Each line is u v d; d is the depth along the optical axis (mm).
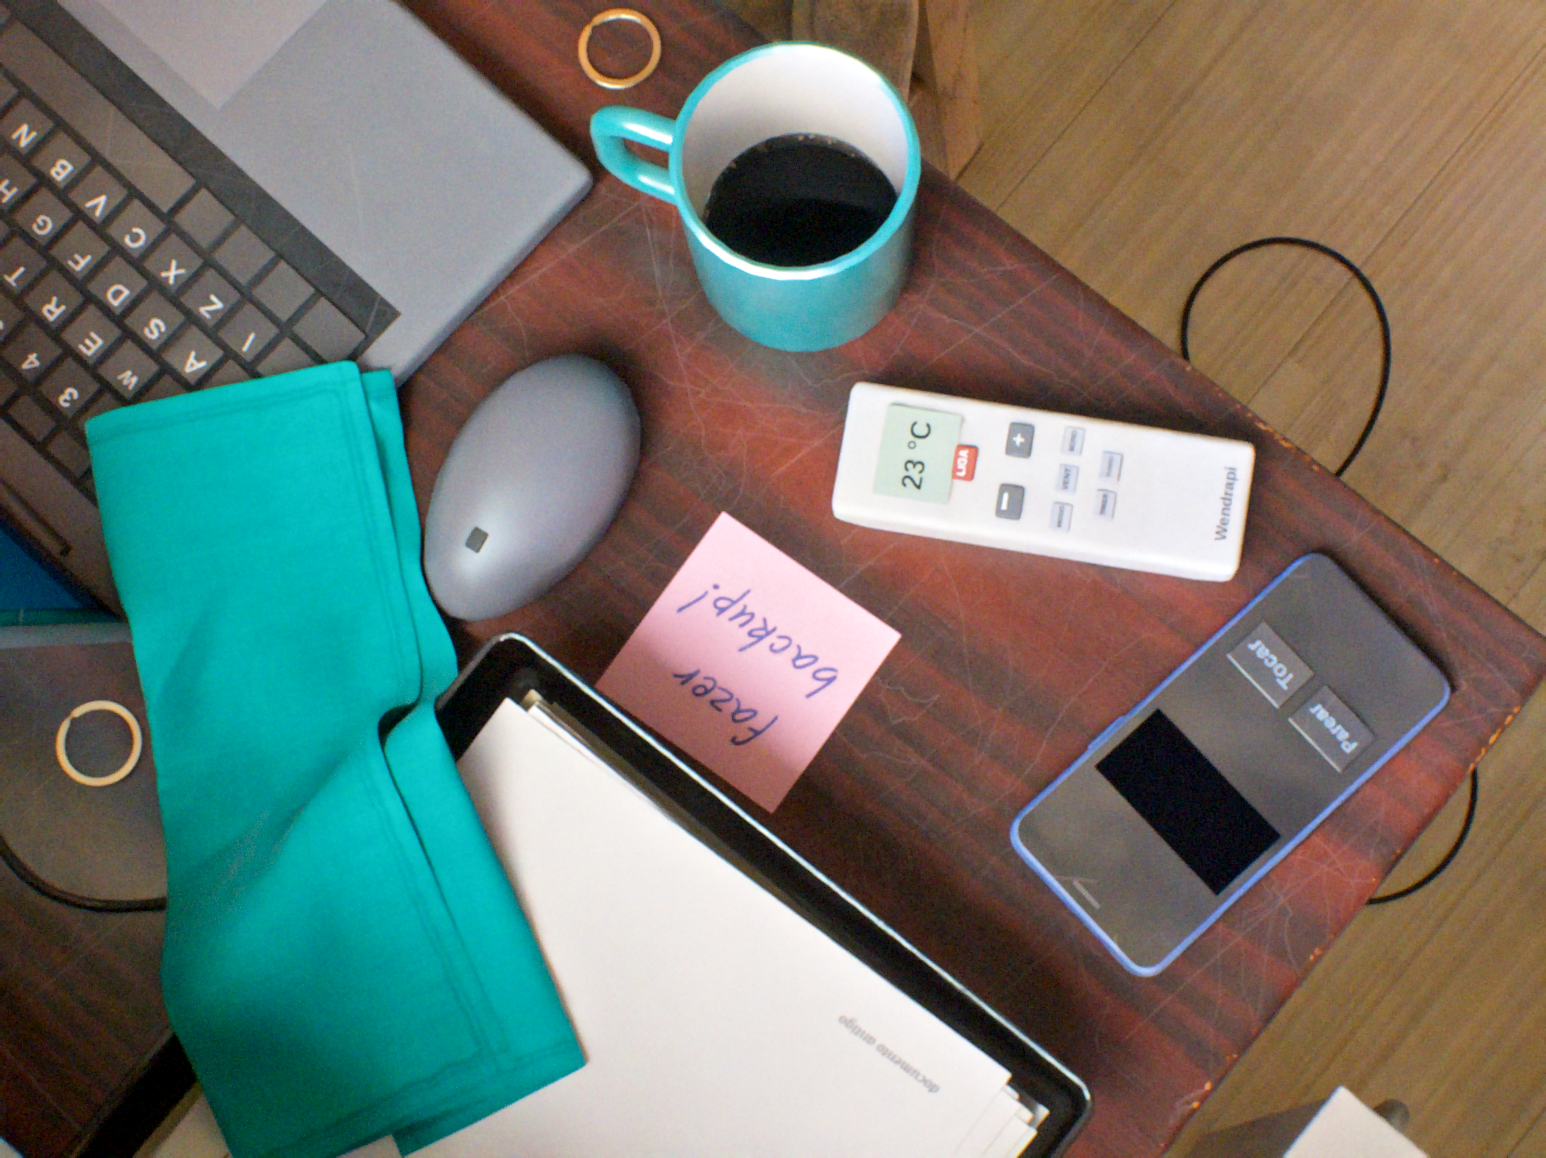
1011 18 1904
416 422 1090
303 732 1056
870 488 1057
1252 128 1881
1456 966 1771
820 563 1072
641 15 1115
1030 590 1066
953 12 1596
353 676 1062
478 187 1087
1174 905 1032
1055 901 1044
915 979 1041
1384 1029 1766
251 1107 1008
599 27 1117
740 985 1017
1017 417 1060
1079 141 1885
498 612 1064
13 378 1081
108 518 1055
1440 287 1854
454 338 1096
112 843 1064
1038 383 1081
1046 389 1081
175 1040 1049
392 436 1080
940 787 1054
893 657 1064
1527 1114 1752
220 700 1058
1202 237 1869
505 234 1083
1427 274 1857
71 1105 1047
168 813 1051
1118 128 1886
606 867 1027
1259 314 1857
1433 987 1769
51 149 1096
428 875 1012
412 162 1090
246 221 1088
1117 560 1053
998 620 1065
